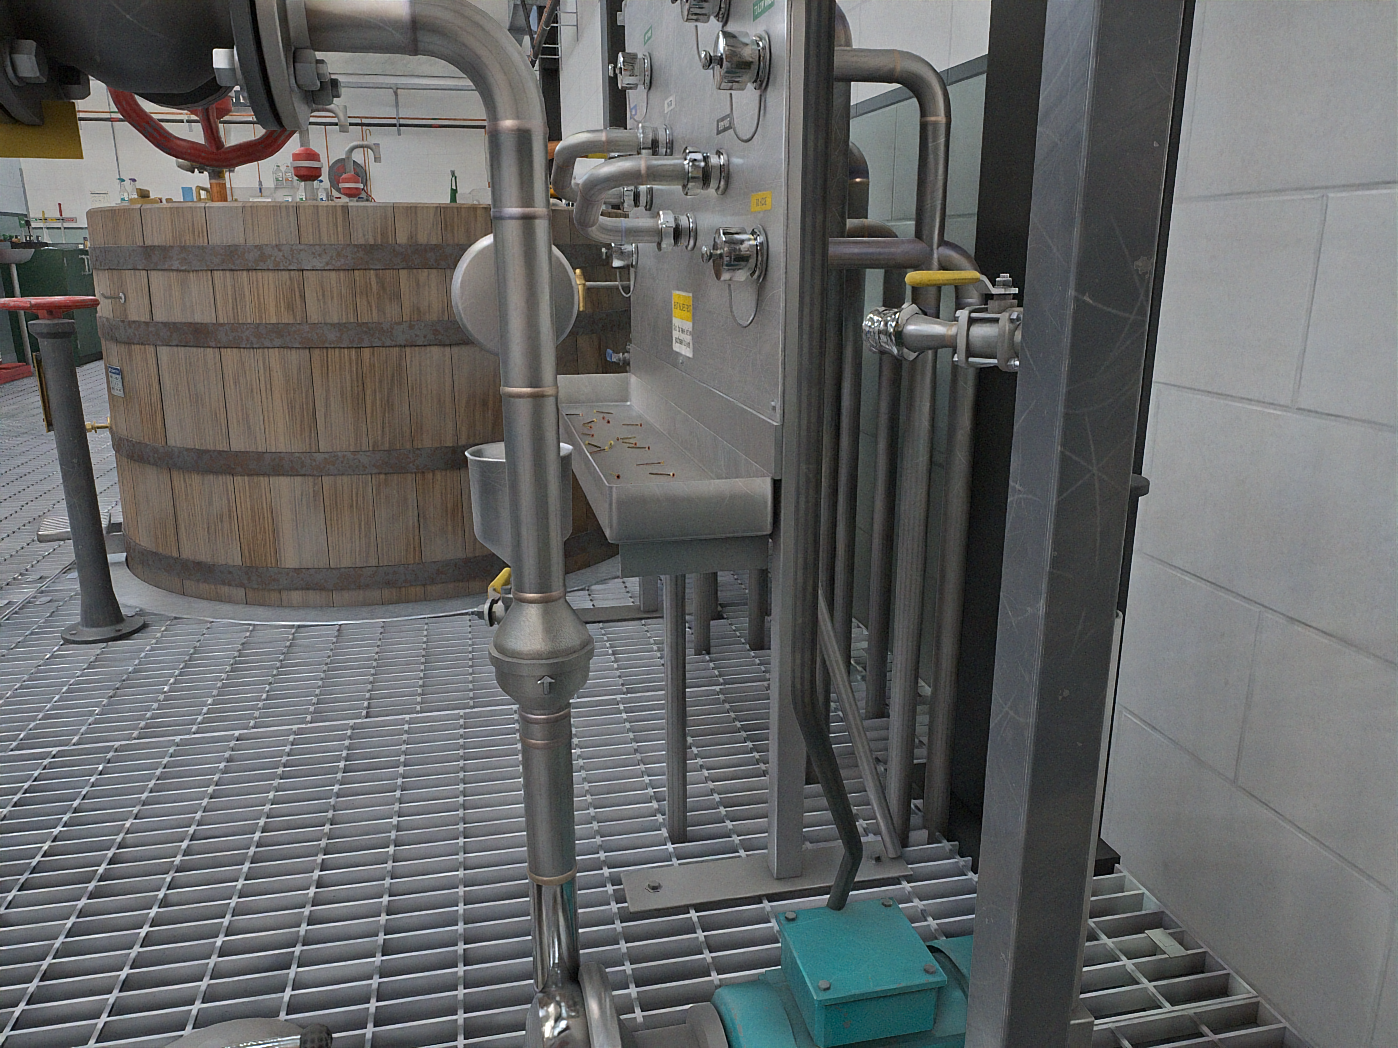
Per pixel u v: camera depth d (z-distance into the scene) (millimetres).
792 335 1224
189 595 2618
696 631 2244
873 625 1888
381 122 12675
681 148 1694
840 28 1395
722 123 1422
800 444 495
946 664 1472
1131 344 445
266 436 2437
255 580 2527
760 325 1300
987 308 992
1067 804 502
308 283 2352
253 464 2454
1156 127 421
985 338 969
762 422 1304
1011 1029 533
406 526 2518
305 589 2518
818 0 442
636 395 2285
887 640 1899
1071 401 446
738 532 1277
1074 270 431
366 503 2484
